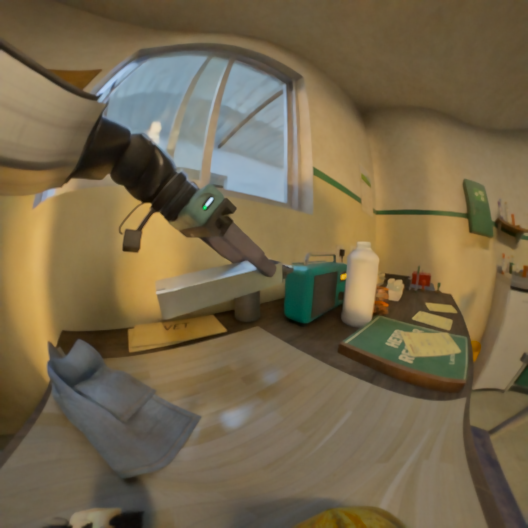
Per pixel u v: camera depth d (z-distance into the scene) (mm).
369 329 341
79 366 95
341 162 917
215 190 181
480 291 583
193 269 442
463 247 774
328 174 821
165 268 392
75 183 219
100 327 277
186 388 192
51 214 134
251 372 247
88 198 233
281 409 172
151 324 358
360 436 107
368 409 149
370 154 1344
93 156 74
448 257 914
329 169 826
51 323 133
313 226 763
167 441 91
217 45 262
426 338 251
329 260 884
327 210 832
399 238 1279
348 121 1015
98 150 76
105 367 166
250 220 544
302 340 354
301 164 776
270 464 87
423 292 683
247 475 68
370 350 259
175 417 134
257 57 464
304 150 751
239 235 230
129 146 122
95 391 91
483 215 435
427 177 964
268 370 253
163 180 165
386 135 1169
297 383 221
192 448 94
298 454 100
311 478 58
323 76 794
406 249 1234
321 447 106
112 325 302
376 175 1367
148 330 327
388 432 95
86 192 224
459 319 307
